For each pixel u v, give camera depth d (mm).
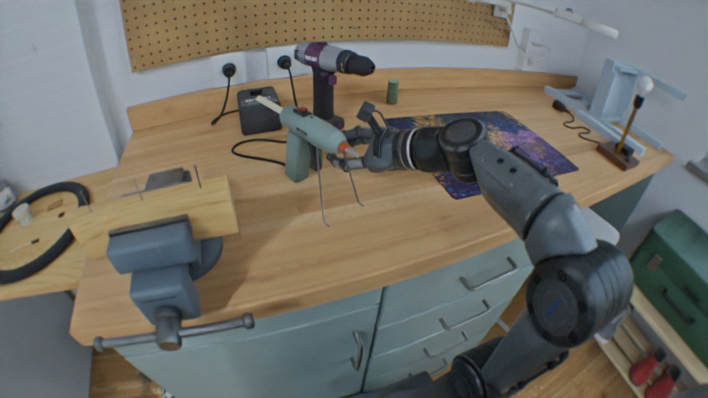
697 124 724
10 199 553
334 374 675
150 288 273
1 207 531
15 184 598
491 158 332
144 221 294
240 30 693
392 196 548
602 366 1020
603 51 1055
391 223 496
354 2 745
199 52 686
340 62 582
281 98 839
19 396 508
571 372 1028
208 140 680
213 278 396
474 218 510
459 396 390
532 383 1020
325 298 414
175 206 299
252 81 788
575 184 606
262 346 483
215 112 791
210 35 671
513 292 784
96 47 574
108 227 279
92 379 896
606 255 223
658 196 942
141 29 586
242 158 624
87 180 678
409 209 523
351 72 588
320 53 602
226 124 742
